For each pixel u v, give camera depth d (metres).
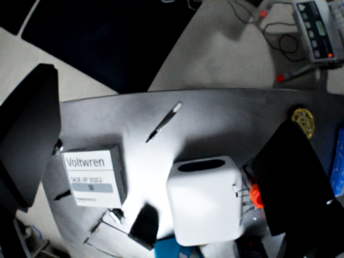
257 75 1.217
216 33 1.187
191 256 0.460
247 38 1.172
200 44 1.212
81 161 0.433
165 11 1.171
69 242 0.569
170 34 1.203
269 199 0.073
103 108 0.460
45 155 0.058
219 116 0.441
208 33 1.192
